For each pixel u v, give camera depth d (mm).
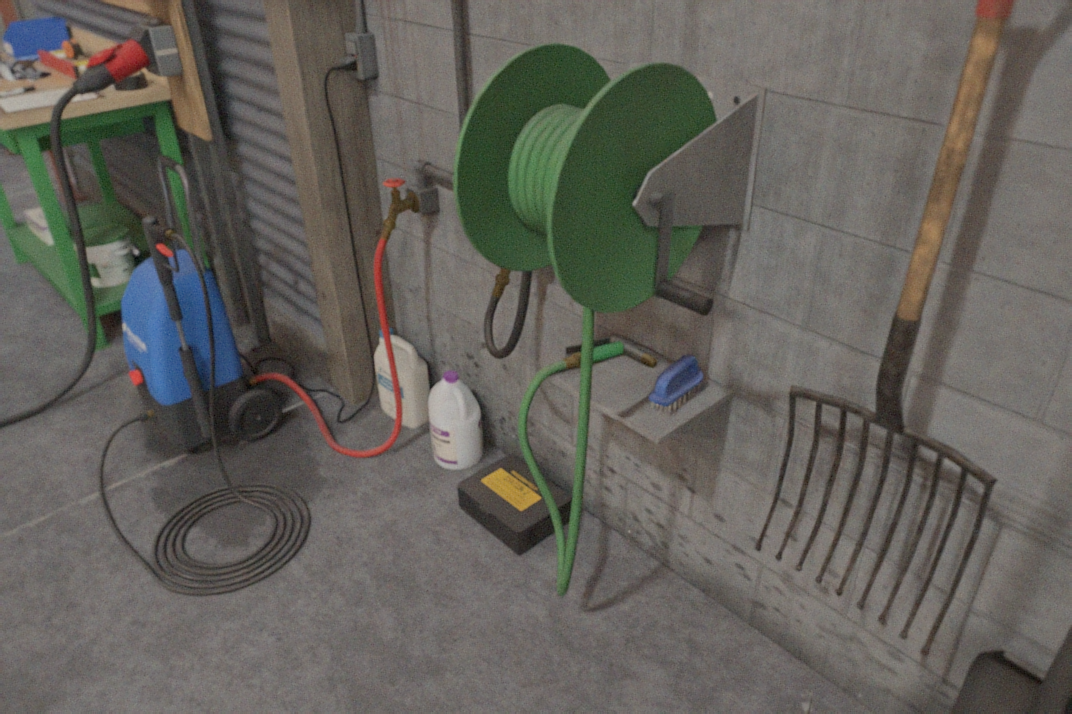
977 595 1427
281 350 3062
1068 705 1255
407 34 2078
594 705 1748
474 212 1385
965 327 1265
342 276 2507
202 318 2352
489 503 2162
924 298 1142
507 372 2316
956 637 1493
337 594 2030
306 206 2436
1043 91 1069
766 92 1373
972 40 987
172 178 3051
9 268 3750
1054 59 1047
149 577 2092
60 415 2725
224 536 2215
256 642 1909
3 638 1934
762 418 1652
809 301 1463
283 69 2221
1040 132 1089
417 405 2577
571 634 1910
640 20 1514
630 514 2121
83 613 1994
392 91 2227
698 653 1859
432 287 2457
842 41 1244
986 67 988
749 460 1724
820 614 1734
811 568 1704
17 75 3015
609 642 1889
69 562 2143
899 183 1260
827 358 1479
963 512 1387
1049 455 1241
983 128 1140
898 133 1232
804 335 1499
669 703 1749
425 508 2294
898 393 1220
